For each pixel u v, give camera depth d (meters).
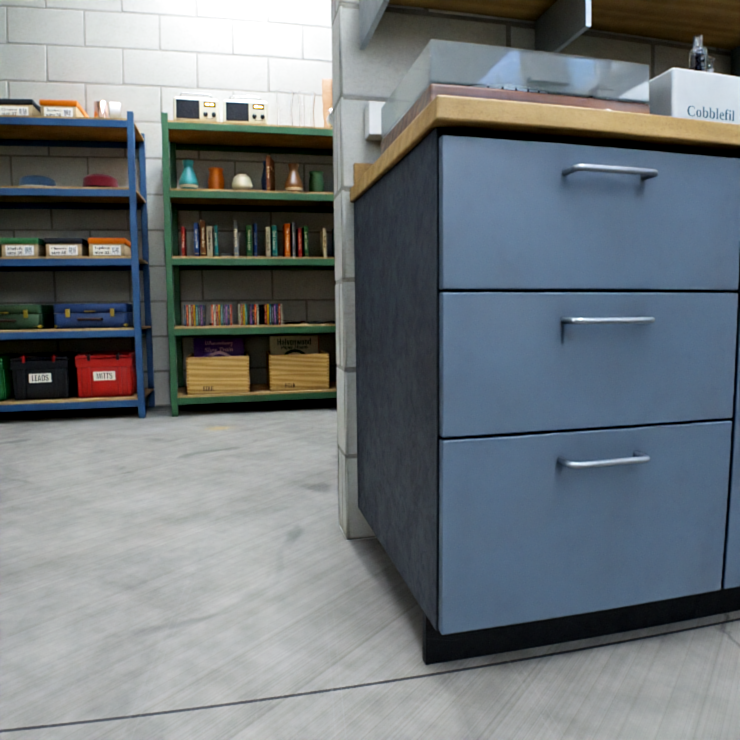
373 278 1.263
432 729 0.821
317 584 1.280
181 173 3.682
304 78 3.795
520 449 0.902
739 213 0.955
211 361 3.426
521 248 0.872
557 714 0.845
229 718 0.846
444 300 0.852
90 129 3.305
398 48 1.440
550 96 1.030
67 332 3.202
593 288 0.905
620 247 0.909
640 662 0.967
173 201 3.586
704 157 0.930
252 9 3.682
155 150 3.634
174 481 2.075
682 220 0.931
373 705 0.875
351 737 0.807
